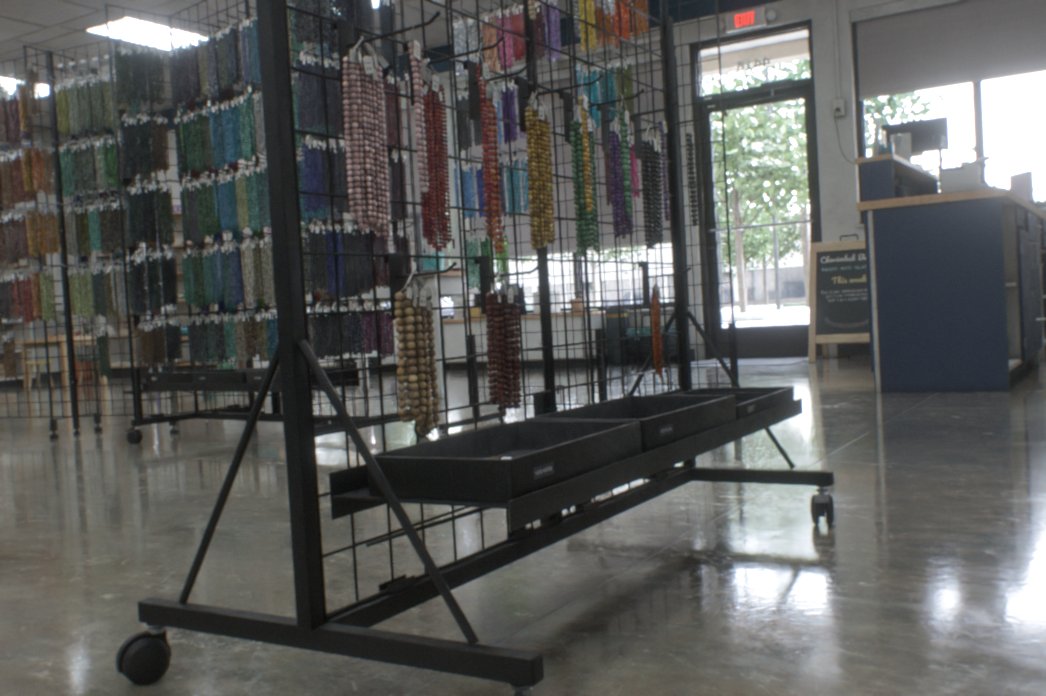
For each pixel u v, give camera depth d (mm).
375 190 1342
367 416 3954
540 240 1721
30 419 6353
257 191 4285
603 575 1839
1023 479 2512
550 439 1558
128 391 8755
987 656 1325
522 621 1593
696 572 1822
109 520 2683
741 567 1839
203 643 1576
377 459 1263
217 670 1446
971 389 4675
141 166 4540
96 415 5104
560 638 1499
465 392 6483
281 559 2115
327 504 2732
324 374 1227
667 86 2285
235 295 4416
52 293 5017
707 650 1410
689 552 1972
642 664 1370
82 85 4979
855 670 1303
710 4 8289
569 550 2046
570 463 1292
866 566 1796
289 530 2412
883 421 3799
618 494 1997
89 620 1742
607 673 1344
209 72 4432
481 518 1595
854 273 7356
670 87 2274
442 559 2033
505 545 1638
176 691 1371
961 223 4656
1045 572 1694
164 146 4620
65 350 9825
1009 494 2342
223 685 1384
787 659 1357
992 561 1781
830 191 7879
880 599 1598
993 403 4173
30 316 5196
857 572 1761
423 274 1392
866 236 4877
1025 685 1222
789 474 2184
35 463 4037
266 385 1273
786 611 1565
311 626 1247
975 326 4651
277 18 1230
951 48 7414
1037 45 7126
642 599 1674
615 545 2066
